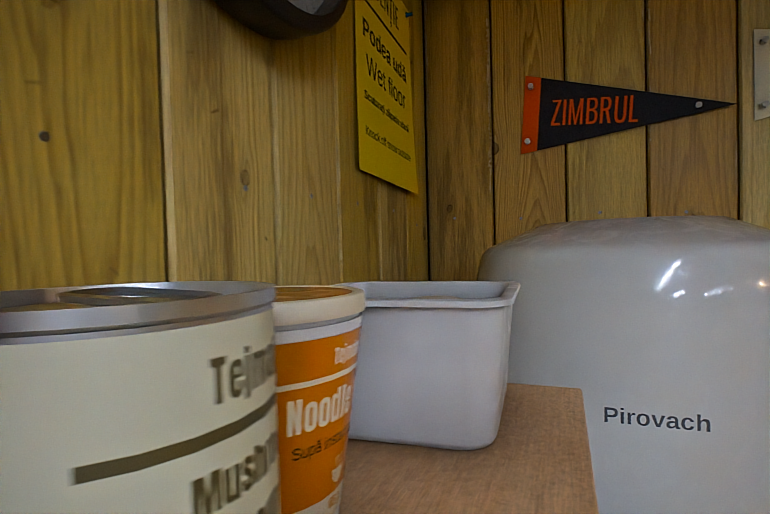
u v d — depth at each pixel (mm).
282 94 406
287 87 414
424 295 405
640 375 393
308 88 448
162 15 286
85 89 237
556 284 434
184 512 81
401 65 704
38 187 215
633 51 714
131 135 262
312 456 178
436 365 262
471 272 813
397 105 679
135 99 265
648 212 718
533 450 267
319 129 467
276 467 108
